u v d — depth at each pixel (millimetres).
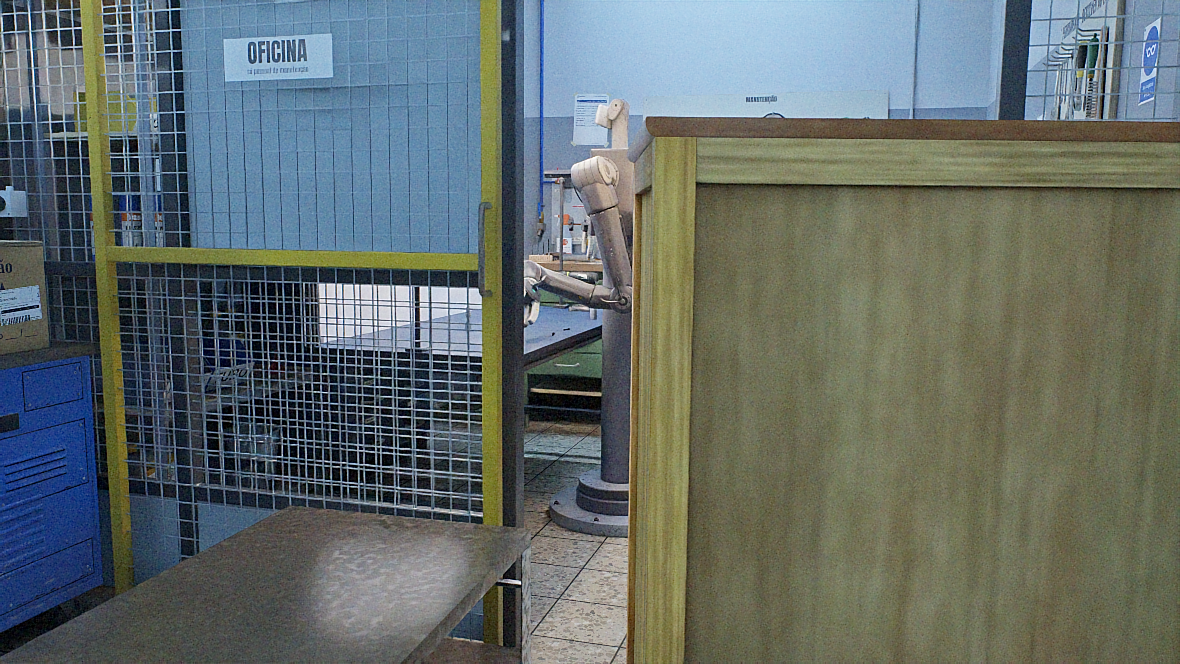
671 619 970
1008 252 929
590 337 3554
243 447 3410
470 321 3703
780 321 939
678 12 5191
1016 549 970
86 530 2445
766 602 978
